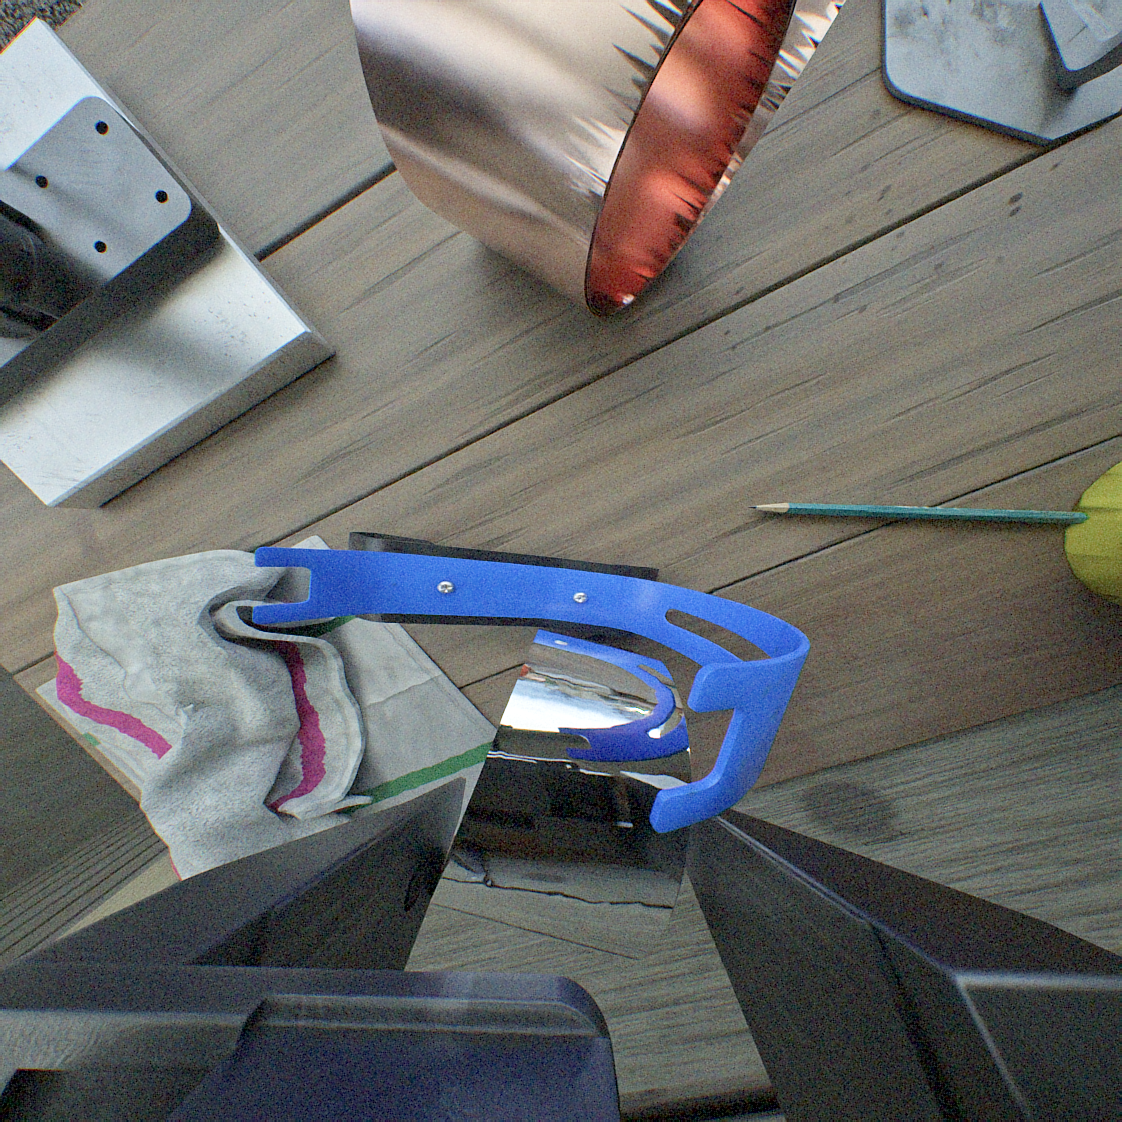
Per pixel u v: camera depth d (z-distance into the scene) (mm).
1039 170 122
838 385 139
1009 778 144
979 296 130
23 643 200
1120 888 105
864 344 136
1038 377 133
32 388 151
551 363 148
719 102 100
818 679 163
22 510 183
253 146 141
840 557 152
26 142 132
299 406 160
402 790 195
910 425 140
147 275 133
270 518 172
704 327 140
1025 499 142
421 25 74
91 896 562
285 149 140
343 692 175
